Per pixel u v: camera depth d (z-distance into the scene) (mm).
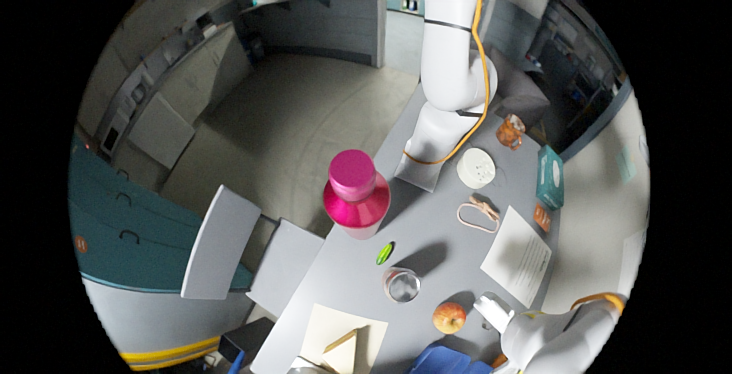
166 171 1416
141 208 460
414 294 267
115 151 567
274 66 1981
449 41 141
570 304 185
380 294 373
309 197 1249
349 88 1653
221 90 1735
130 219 325
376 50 1580
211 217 399
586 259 204
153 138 1035
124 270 152
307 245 693
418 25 2428
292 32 1705
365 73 1746
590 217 244
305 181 1295
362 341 327
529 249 368
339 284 386
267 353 307
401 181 473
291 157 1380
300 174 1319
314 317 354
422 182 456
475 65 163
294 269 657
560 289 271
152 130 985
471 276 368
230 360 462
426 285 373
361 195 176
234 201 469
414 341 319
